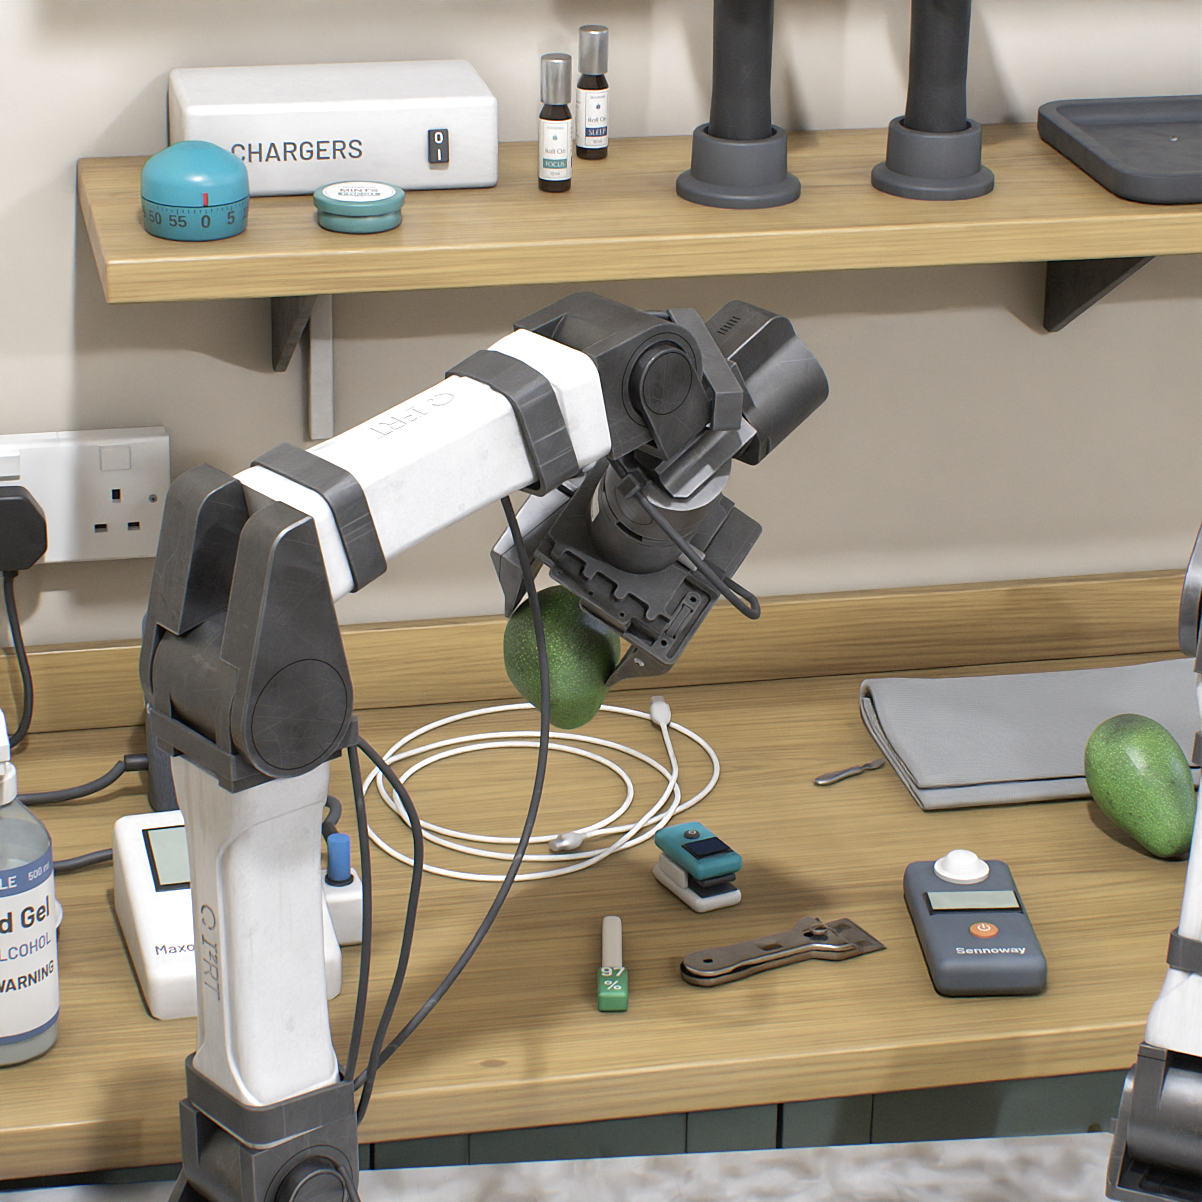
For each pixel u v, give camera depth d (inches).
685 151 91.42
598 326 67.52
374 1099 76.89
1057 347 97.78
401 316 93.20
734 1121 80.22
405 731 94.99
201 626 64.45
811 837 89.34
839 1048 79.20
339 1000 80.82
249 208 85.50
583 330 67.68
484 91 87.24
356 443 64.83
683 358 67.50
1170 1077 70.57
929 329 96.73
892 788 92.20
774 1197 76.37
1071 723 94.79
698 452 69.34
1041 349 97.70
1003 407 98.06
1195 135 93.10
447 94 86.88
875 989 81.82
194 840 65.45
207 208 82.33
